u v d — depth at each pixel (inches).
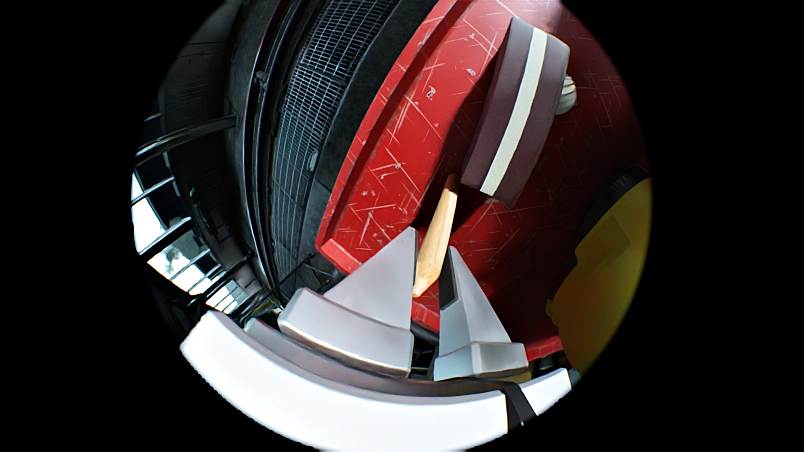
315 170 51.13
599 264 2.32
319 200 54.99
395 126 6.17
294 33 29.91
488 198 5.87
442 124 5.47
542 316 6.74
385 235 8.70
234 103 58.80
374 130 5.67
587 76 2.04
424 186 6.75
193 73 30.80
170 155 42.85
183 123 43.76
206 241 109.41
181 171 57.76
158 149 21.82
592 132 2.86
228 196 120.66
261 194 72.13
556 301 4.52
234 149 75.89
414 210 7.40
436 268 2.35
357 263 10.60
